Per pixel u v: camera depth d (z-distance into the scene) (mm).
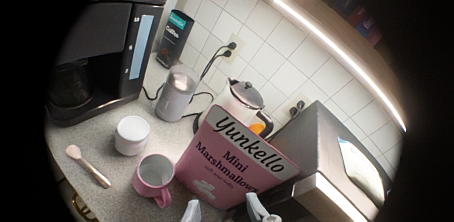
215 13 615
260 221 134
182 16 614
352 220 203
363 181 272
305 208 238
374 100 481
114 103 426
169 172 364
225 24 617
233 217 349
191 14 663
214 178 329
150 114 507
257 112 454
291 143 413
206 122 292
